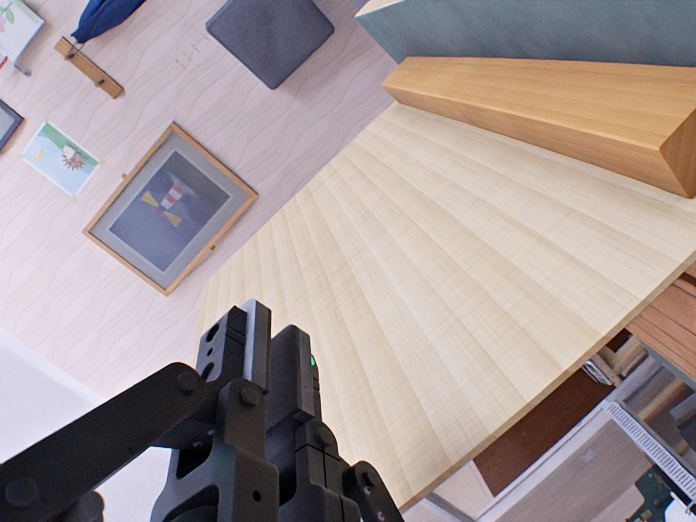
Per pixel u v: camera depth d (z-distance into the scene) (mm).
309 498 127
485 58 362
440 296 261
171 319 2533
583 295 194
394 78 518
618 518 3408
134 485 2369
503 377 195
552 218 239
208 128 2262
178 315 2531
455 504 4558
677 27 176
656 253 180
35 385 2376
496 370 200
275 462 147
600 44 229
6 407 2142
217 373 143
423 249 305
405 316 271
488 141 341
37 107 2117
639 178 208
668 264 173
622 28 204
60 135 2170
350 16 2191
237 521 101
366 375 259
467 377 209
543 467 3342
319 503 124
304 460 137
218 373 143
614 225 206
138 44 2101
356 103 2321
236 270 551
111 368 2572
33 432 2154
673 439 3399
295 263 440
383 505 146
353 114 2336
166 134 2222
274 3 1914
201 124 2252
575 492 3404
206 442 134
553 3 232
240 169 2343
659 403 3105
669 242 179
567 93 246
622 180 220
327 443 144
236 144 2304
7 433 2043
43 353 2491
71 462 89
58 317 2442
